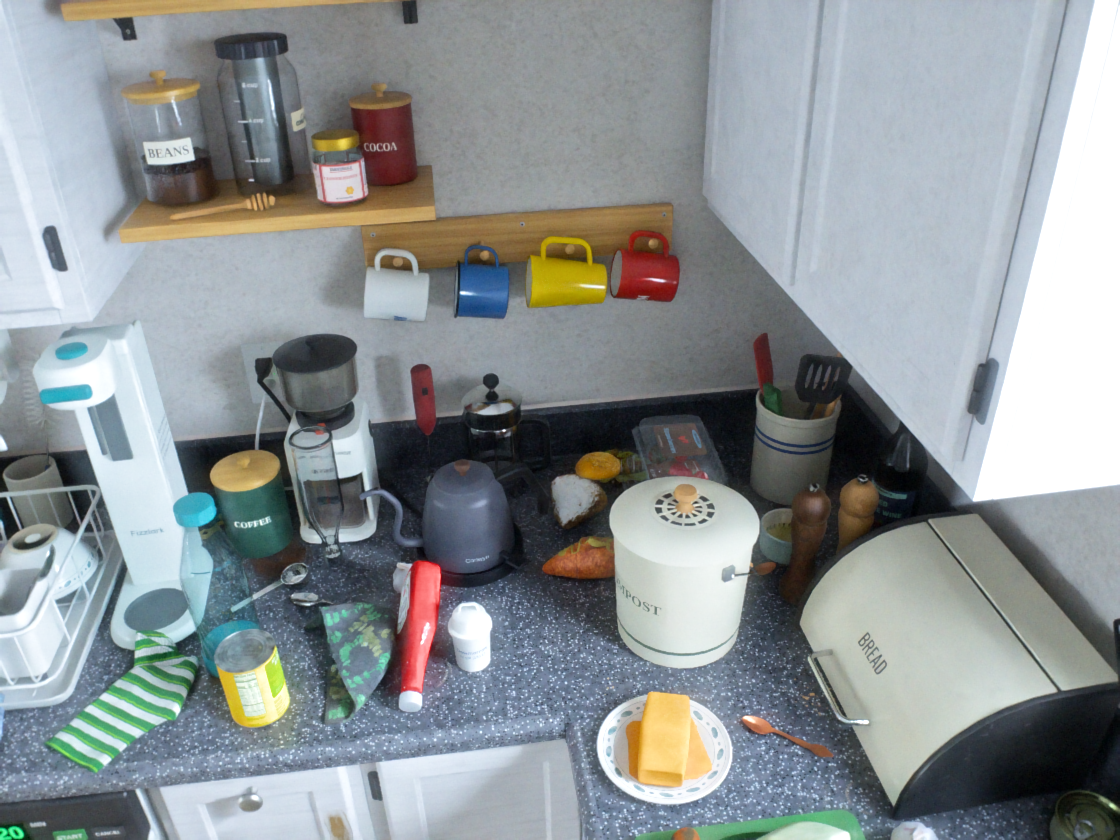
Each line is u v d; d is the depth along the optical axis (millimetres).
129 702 1191
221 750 1131
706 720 1144
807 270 1049
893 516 1338
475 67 1345
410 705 1166
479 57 1339
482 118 1384
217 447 1582
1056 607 1071
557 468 1661
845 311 958
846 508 1281
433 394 1513
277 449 1601
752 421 1715
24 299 1102
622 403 1659
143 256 1415
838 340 984
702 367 1663
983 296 712
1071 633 1033
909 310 833
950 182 744
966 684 1005
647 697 1142
